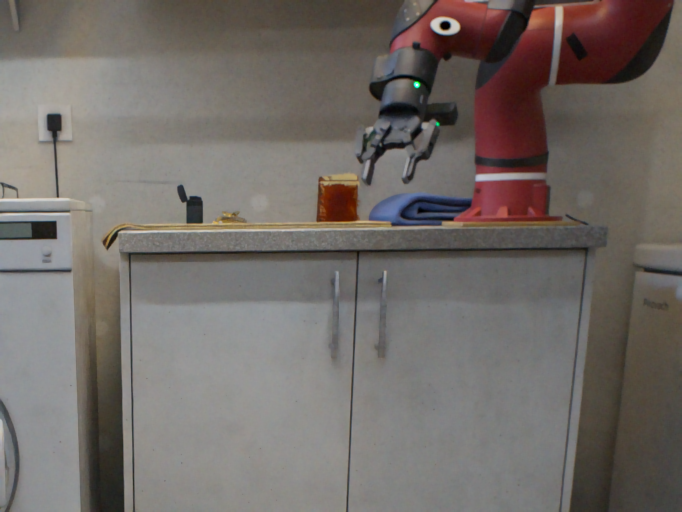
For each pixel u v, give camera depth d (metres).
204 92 2.363
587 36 1.746
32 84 2.359
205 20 2.321
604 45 1.744
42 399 1.797
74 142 2.394
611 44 1.740
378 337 1.959
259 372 1.977
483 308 1.943
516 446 2.017
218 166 2.408
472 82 2.357
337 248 1.874
